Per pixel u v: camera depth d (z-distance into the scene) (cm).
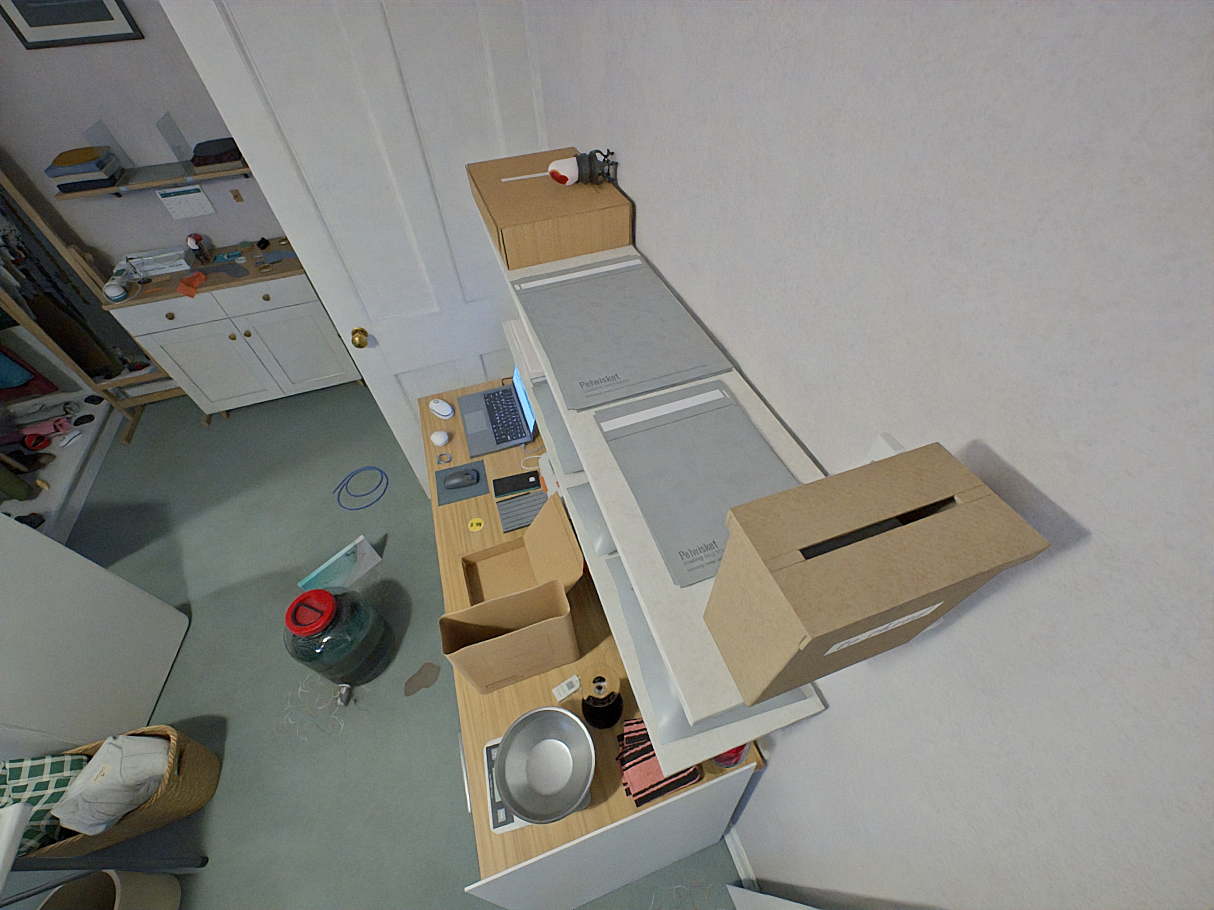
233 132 120.9
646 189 82.9
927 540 29.5
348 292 158.1
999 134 30.4
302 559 225.3
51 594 154.1
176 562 226.7
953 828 52.4
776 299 56.8
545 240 86.6
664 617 45.1
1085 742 35.9
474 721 110.4
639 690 72.6
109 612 171.9
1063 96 27.0
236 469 263.5
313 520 239.6
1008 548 28.9
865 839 71.8
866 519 30.6
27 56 193.1
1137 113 24.4
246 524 239.5
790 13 43.4
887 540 29.6
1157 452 27.3
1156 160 24.2
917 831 58.9
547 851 94.8
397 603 209.4
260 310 247.0
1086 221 27.5
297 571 221.3
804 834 94.6
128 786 144.2
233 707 184.2
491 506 149.5
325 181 135.4
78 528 241.6
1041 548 28.9
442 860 152.5
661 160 74.8
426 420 175.5
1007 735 42.4
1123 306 27.0
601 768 103.5
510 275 87.4
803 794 89.6
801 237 49.9
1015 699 40.6
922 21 33.0
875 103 37.9
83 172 205.0
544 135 136.4
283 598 212.8
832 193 44.5
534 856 94.4
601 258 90.3
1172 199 24.1
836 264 46.4
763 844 123.4
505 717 110.7
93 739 160.7
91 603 166.1
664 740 66.0
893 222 39.3
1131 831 34.4
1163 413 26.6
